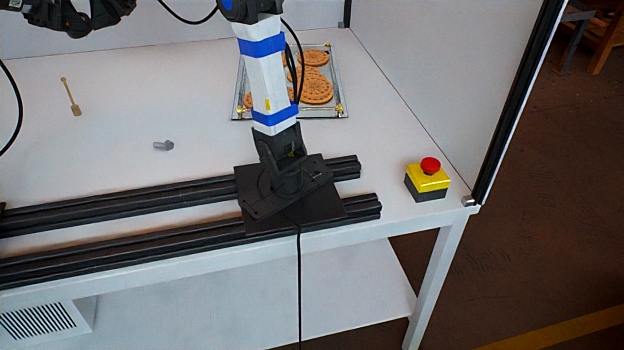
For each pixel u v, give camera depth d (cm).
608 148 223.0
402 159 102.6
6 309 78.9
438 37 98.1
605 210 191.1
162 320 126.2
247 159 102.2
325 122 113.3
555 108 249.6
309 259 142.4
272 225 81.2
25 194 93.2
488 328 149.8
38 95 121.7
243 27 66.3
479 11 82.3
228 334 123.2
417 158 102.9
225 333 123.4
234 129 110.8
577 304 157.0
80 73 130.8
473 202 90.8
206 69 133.2
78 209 84.6
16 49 135.4
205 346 120.6
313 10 150.3
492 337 147.5
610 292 160.8
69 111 116.1
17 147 104.8
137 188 94.8
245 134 109.3
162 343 121.1
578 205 193.2
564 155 218.7
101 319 126.3
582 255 173.1
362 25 143.1
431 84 104.6
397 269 139.8
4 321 110.9
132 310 128.5
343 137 108.7
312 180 89.1
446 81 97.7
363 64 136.2
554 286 162.4
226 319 126.6
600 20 286.7
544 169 210.8
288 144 79.2
